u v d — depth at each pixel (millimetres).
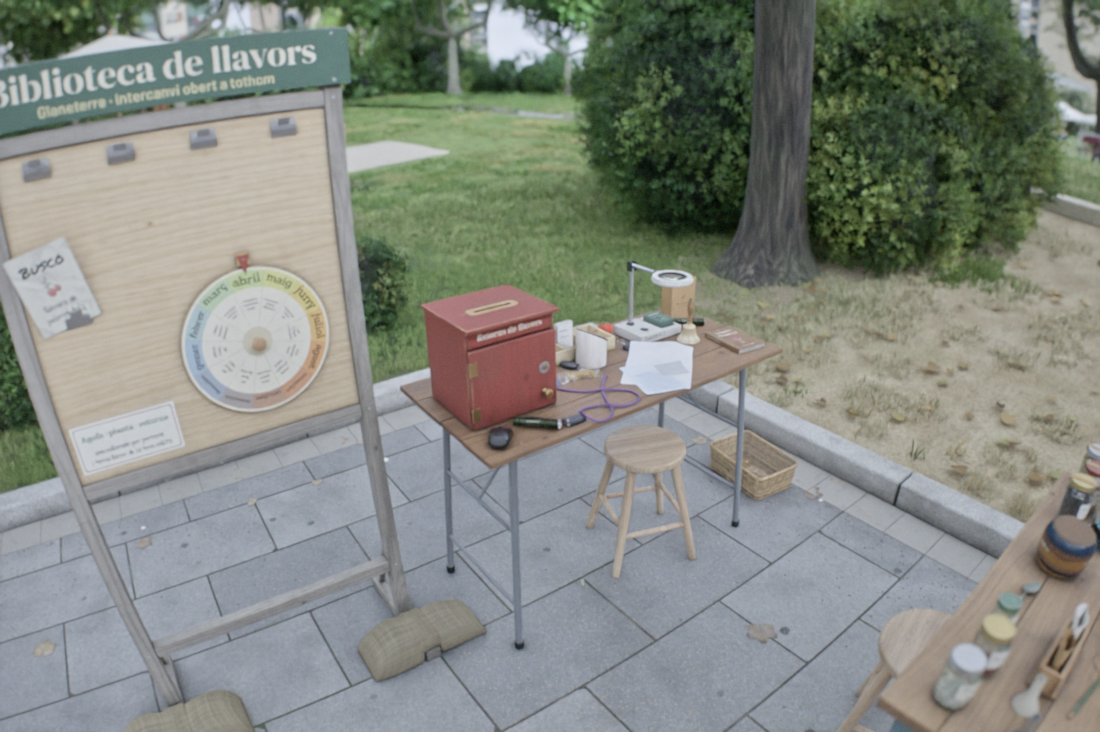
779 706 1812
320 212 1597
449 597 2297
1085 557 1163
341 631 2128
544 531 2643
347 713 1814
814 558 2424
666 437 2432
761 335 4039
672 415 3488
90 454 1415
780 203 4567
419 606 2253
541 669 1995
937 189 4335
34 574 2243
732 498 2809
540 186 7911
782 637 2070
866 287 4391
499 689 1921
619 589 2328
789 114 4272
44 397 1303
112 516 2640
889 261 4596
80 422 1381
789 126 4312
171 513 2693
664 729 1768
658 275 2226
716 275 4942
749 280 4679
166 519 2651
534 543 2575
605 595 2302
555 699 1884
